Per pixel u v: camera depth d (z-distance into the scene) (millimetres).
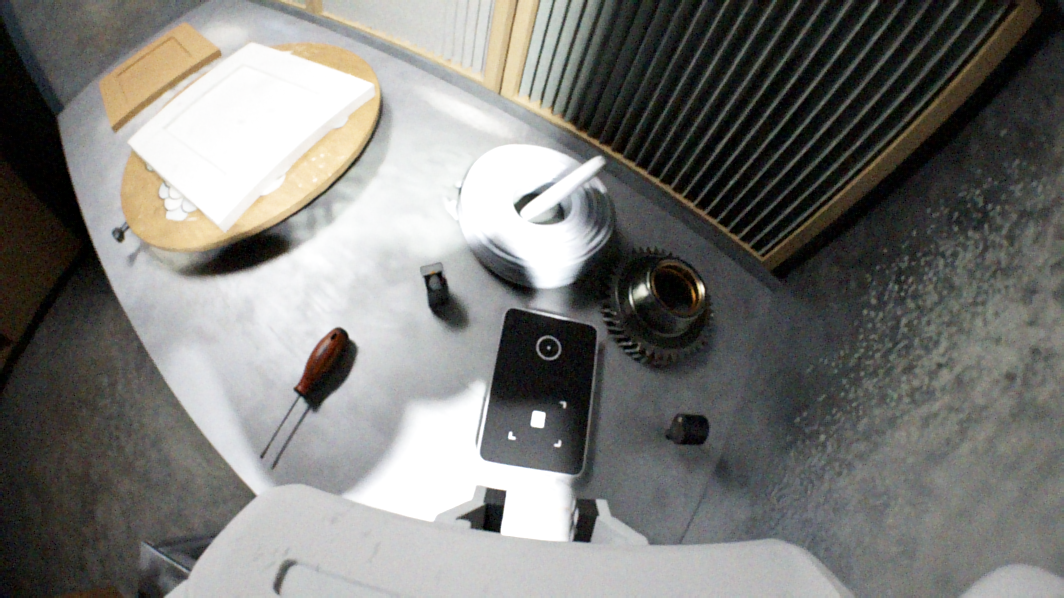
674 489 350
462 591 83
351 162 405
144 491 756
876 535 140
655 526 330
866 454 190
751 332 453
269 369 319
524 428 332
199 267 340
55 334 808
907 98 236
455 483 317
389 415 330
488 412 331
